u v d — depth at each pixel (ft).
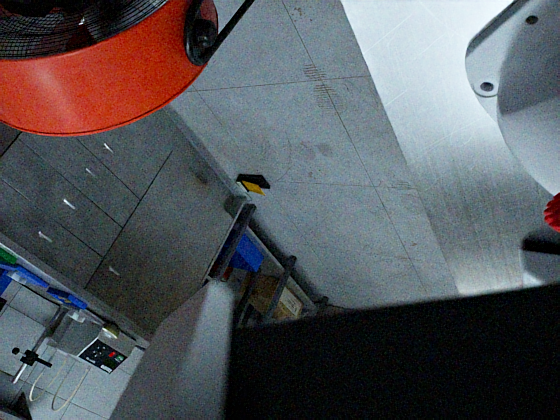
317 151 6.793
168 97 3.782
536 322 0.179
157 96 3.697
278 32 5.291
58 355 8.115
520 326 0.180
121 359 7.156
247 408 0.179
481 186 1.379
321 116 6.147
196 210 7.814
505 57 0.983
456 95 1.151
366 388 0.172
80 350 6.771
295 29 5.162
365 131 6.045
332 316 0.214
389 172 6.527
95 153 6.289
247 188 8.231
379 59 1.155
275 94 6.156
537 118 0.815
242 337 0.217
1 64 3.099
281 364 0.195
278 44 5.436
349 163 6.722
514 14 0.905
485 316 0.189
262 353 0.204
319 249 9.378
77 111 3.496
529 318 0.182
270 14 5.131
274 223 9.236
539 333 0.174
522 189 1.322
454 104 1.176
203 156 8.165
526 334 0.175
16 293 7.495
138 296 6.978
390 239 7.975
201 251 7.959
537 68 0.875
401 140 1.356
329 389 0.176
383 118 5.728
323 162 6.952
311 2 4.800
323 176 7.247
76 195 6.107
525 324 0.180
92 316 6.685
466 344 0.179
